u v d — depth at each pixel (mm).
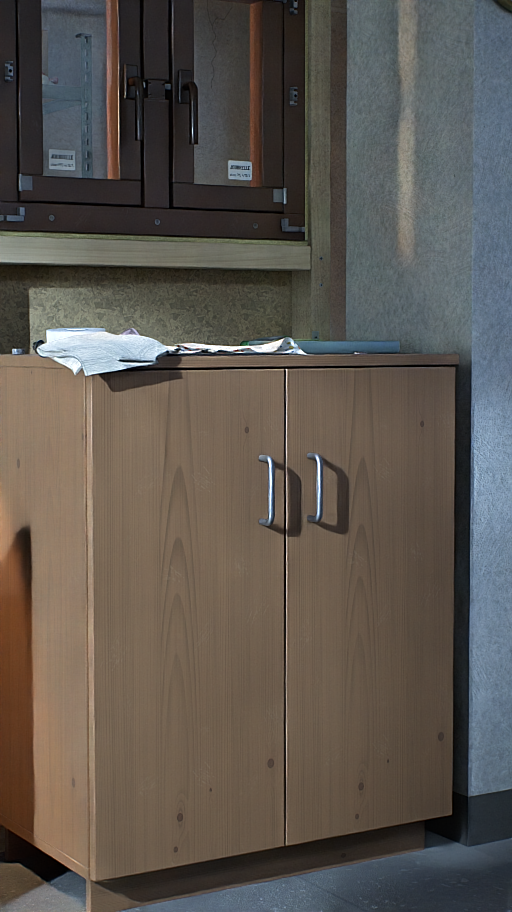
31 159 2827
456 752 2915
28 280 2911
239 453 2578
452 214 2869
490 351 2859
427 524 2776
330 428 2663
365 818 2745
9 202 2814
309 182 3124
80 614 2496
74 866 2548
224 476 2567
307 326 3148
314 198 3125
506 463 2892
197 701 2565
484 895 2648
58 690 2575
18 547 2689
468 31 2814
